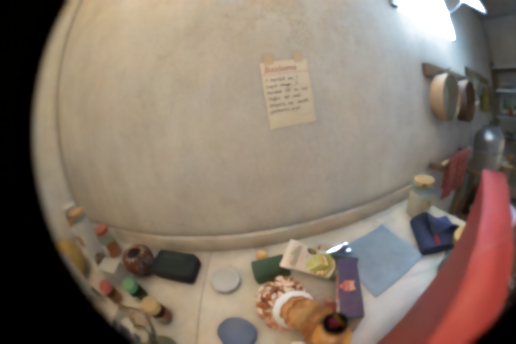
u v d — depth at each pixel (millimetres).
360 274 287
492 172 106
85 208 196
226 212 403
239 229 420
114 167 277
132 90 282
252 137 401
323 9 404
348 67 449
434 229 315
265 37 375
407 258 293
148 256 228
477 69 798
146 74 292
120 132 281
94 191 234
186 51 321
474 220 83
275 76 395
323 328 73
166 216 349
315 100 434
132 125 295
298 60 405
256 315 187
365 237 420
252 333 132
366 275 280
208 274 286
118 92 263
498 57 897
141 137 309
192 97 345
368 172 517
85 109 204
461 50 674
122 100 273
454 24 642
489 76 976
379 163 526
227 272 297
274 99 402
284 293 226
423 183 426
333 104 450
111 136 268
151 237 314
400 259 298
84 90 190
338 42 430
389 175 550
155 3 251
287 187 444
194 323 119
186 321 115
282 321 161
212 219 393
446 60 607
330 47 426
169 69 314
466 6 764
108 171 267
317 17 403
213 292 230
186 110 345
